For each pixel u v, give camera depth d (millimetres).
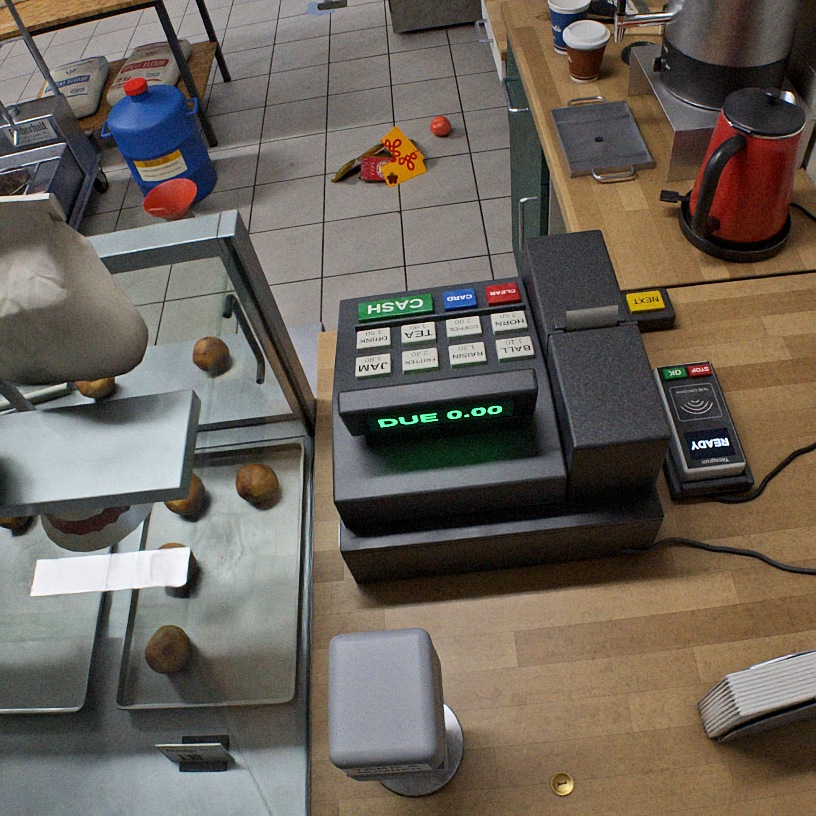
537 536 768
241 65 3442
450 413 710
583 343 743
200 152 2733
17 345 565
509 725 748
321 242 2592
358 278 2460
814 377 932
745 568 804
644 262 1090
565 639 791
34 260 517
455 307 886
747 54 1021
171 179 2697
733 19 981
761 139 913
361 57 3314
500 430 756
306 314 2399
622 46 1449
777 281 1034
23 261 517
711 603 787
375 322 883
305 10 3696
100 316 567
